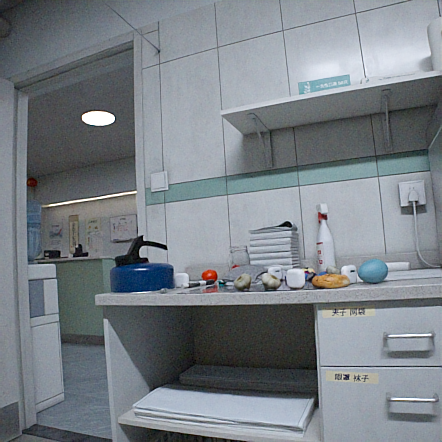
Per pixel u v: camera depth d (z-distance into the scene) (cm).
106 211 686.7
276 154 150.1
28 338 210.1
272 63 152.8
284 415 94.0
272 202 149.6
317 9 146.8
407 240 130.1
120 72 348.2
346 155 139.9
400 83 110.7
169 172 167.8
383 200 134.0
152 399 111.1
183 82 168.0
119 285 105.1
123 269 105.1
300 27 149.1
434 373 74.4
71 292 447.0
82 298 440.1
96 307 431.5
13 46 215.7
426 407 74.5
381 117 135.2
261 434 91.6
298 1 150.0
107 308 108.5
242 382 127.0
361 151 137.9
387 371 77.9
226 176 157.8
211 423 97.5
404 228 130.8
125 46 184.2
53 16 204.3
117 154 617.4
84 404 237.3
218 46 162.6
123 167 642.3
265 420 92.2
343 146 140.4
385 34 136.4
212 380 130.9
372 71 137.6
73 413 222.1
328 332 83.2
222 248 156.3
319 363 85.2
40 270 239.1
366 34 139.1
